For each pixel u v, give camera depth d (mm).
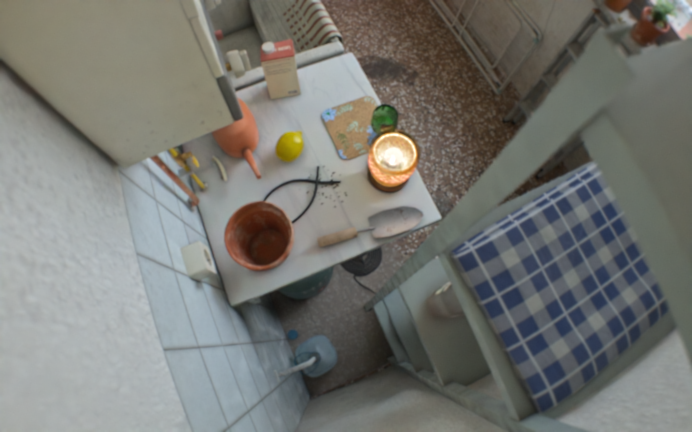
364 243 1025
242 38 1622
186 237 841
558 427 351
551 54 1743
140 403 373
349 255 1014
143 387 396
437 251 497
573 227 491
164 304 568
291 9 1354
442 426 621
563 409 422
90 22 325
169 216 773
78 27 322
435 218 1047
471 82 2240
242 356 890
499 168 282
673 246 150
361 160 1101
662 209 151
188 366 554
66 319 310
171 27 383
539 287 467
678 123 166
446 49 2321
